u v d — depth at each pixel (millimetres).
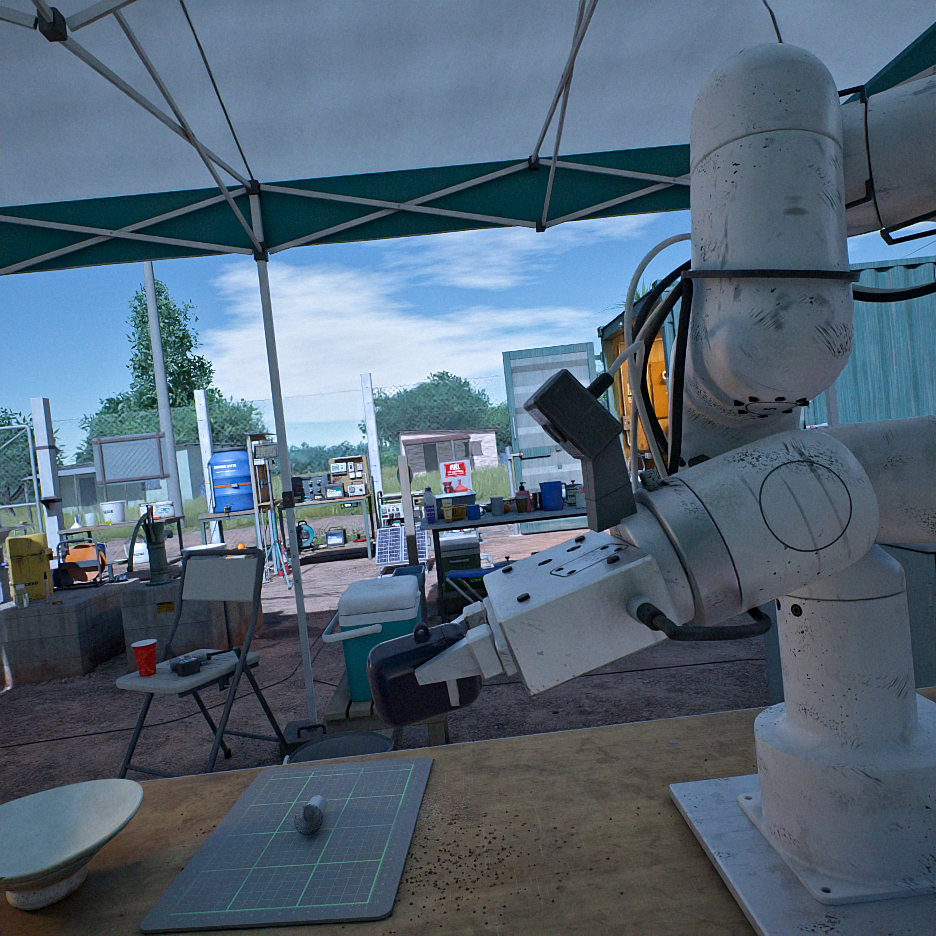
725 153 372
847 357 353
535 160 2800
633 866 498
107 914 507
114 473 8790
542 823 567
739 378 358
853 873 433
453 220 2840
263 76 2371
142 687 2290
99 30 2171
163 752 2914
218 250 2770
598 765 657
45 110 2399
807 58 366
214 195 2808
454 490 8471
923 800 423
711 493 337
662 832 536
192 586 2656
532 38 2342
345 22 2240
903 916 405
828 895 422
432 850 545
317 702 3332
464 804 610
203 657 2428
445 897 485
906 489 418
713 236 372
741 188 362
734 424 414
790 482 331
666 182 2831
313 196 2777
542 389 339
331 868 529
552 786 626
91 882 550
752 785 569
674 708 2809
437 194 2809
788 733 482
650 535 338
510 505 4438
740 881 451
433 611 5005
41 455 8595
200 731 3111
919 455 416
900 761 432
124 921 496
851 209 431
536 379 8687
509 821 575
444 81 2475
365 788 652
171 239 2761
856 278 348
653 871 490
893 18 2184
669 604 309
